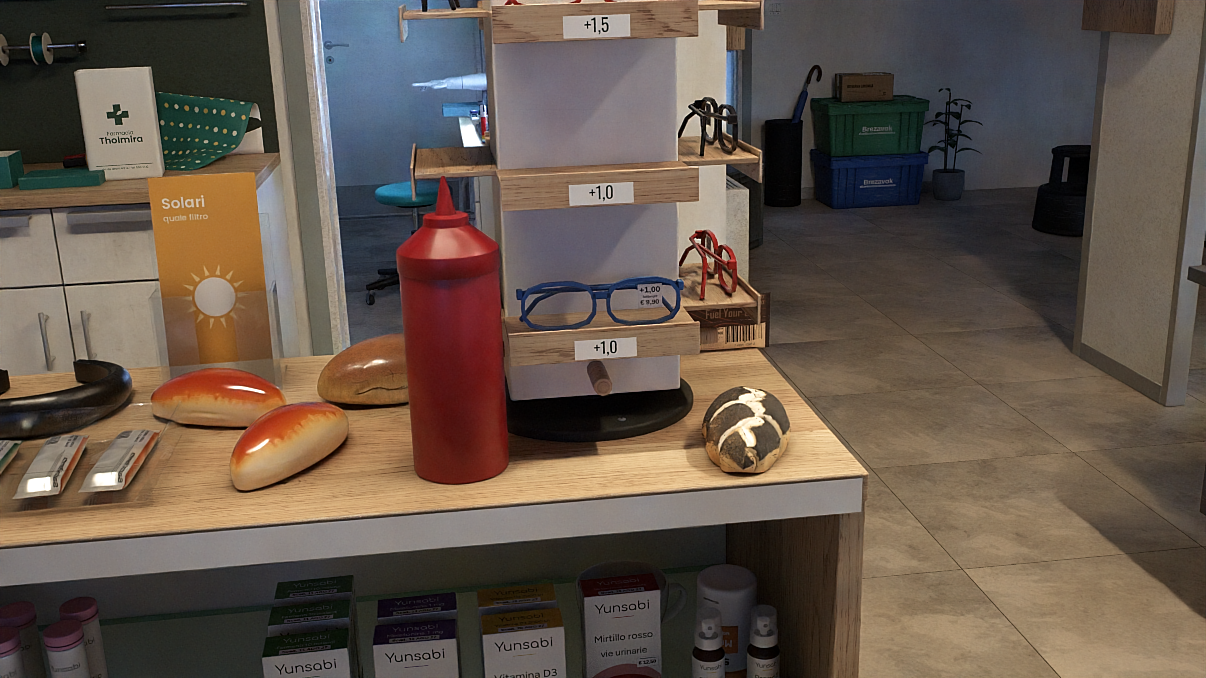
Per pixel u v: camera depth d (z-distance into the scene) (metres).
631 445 1.007
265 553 0.881
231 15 3.151
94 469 0.938
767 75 7.090
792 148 6.982
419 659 1.027
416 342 0.913
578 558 1.357
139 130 2.844
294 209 3.337
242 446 0.935
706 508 0.920
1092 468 3.268
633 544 1.361
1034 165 7.480
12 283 2.743
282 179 3.309
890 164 6.906
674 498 0.914
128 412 1.121
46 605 1.286
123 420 1.101
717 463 0.959
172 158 3.149
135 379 1.217
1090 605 2.567
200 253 1.147
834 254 5.851
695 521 0.922
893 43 7.140
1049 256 5.684
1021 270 5.436
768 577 1.190
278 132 3.272
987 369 4.102
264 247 2.901
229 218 1.147
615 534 1.355
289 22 3.185
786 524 1.110
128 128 2.836
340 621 1.064
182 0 3.124
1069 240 6.006
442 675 1.034
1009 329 4.550
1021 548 2.829
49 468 0.942
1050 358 4.199
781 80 7.110
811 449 0.987
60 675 0.989
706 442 0.965
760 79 7.091
